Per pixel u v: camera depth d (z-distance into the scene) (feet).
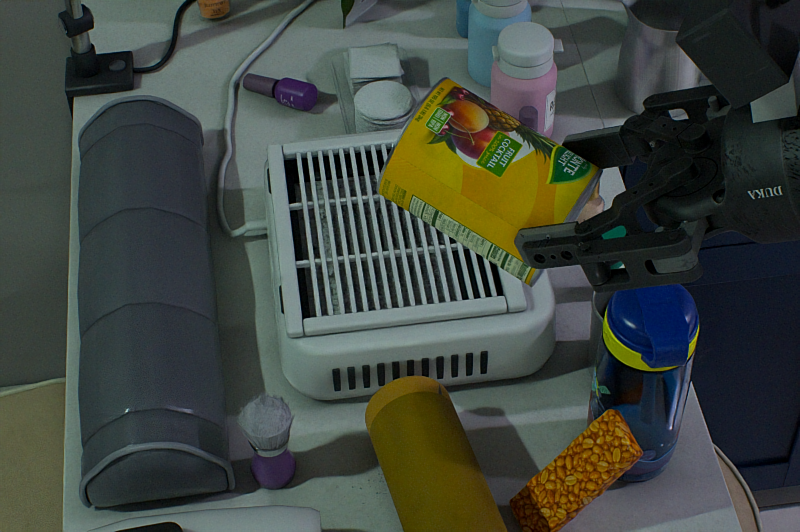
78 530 3.674
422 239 3.986
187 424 3.642
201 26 5.053
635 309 3.356
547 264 2.480
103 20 5.089
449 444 3.518
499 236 2.555
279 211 4.060
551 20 5.036
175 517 3.391
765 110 2.251
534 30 4.401
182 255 4.040
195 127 4.506
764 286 5.372
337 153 4.275
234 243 4.343
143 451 3.559
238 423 3.892
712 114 2.551
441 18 5.056
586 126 4.663
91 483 3.616
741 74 2.140
